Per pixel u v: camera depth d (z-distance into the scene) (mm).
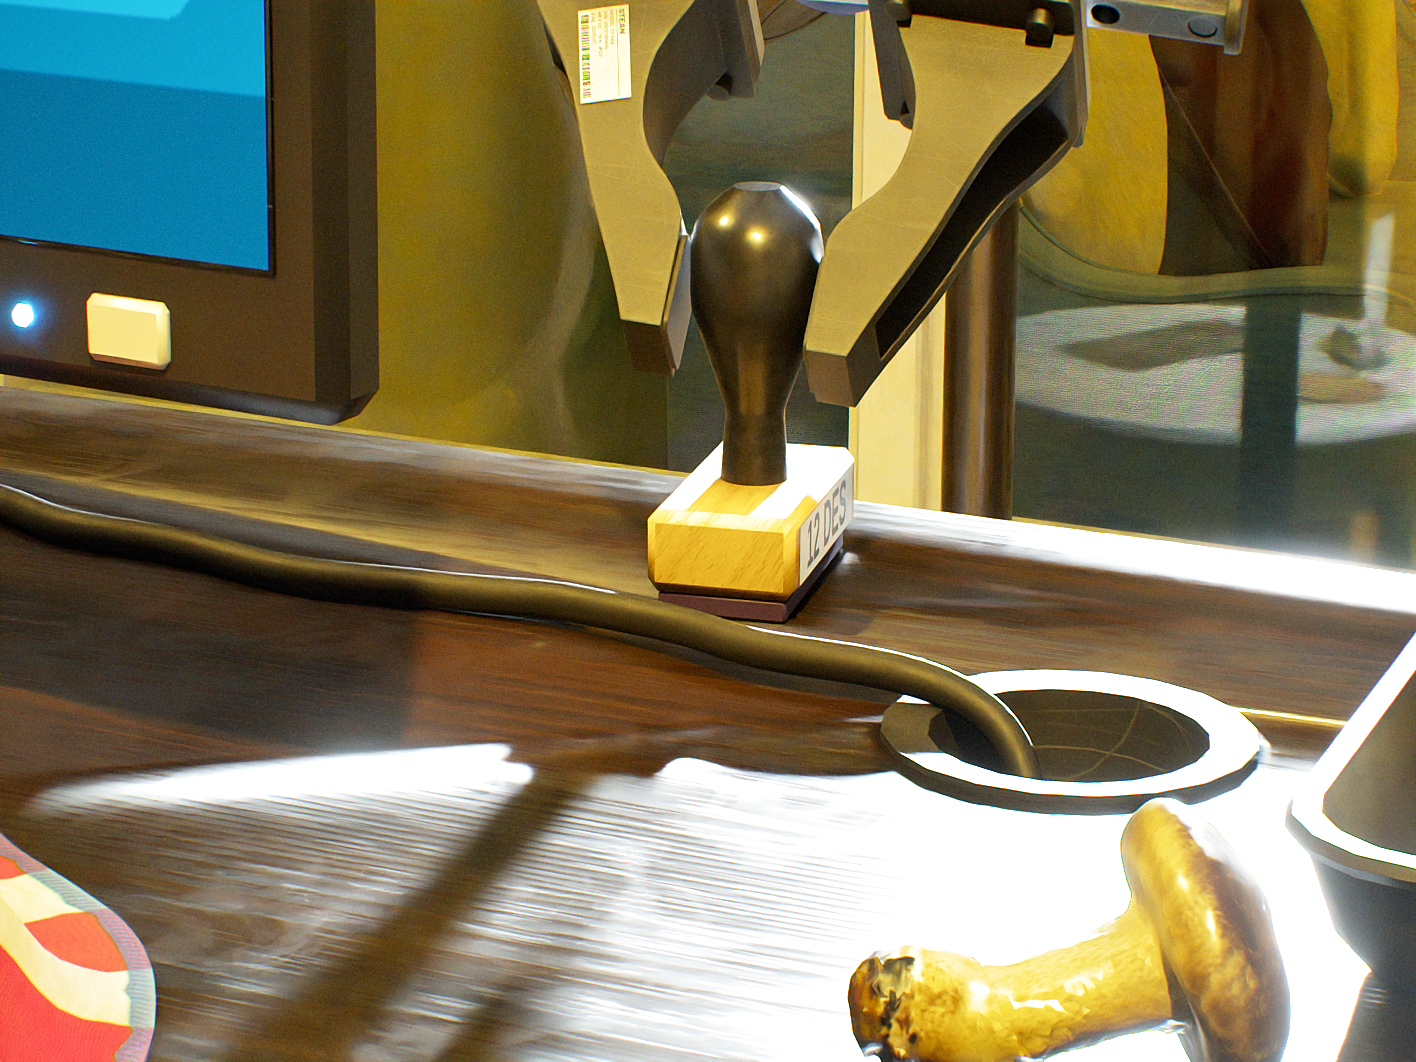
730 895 571
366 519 779
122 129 570
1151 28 738
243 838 593
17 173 582
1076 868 584
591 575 740
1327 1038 520
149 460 825
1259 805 613
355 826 599
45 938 547
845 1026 523
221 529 770
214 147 562
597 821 603
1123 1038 520
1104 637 703
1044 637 703
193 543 739
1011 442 2060
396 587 716
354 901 567
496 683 672
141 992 528
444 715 654
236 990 533
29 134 580
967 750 666
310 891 571
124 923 553
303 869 580
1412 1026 525
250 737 642
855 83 2371
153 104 567
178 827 598
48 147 578
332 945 550
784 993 534
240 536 765
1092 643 699
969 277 2031
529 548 759
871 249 713
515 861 585
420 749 636
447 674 677
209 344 570
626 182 726
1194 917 482
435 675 676
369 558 750
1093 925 561
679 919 561
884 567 748
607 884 575
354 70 555
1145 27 738
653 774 625
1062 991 492
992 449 2049
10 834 594
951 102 720
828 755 635
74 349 584
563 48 738
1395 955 525
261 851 588
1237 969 480
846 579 739
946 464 2062
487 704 660
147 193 570
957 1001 492
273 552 728
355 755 633
